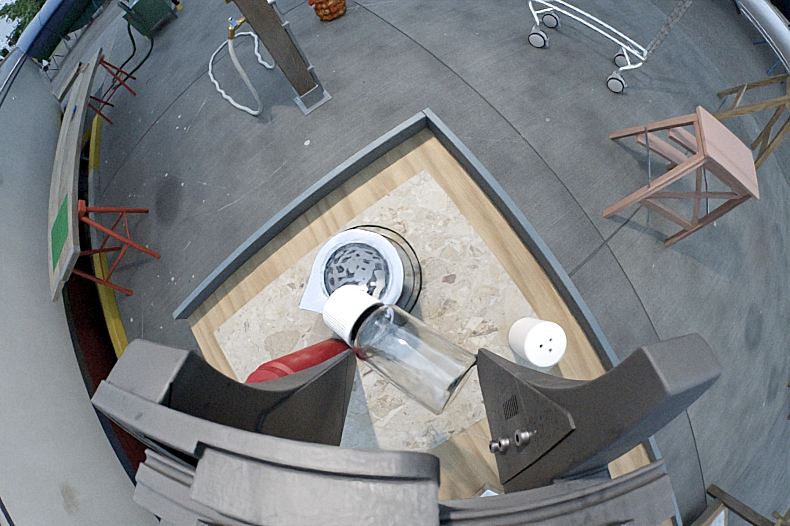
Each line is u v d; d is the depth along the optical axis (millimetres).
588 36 1219
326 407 98
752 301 901
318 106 1311
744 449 730
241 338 378
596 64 1191
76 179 792
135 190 1448
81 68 2529
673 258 1034
